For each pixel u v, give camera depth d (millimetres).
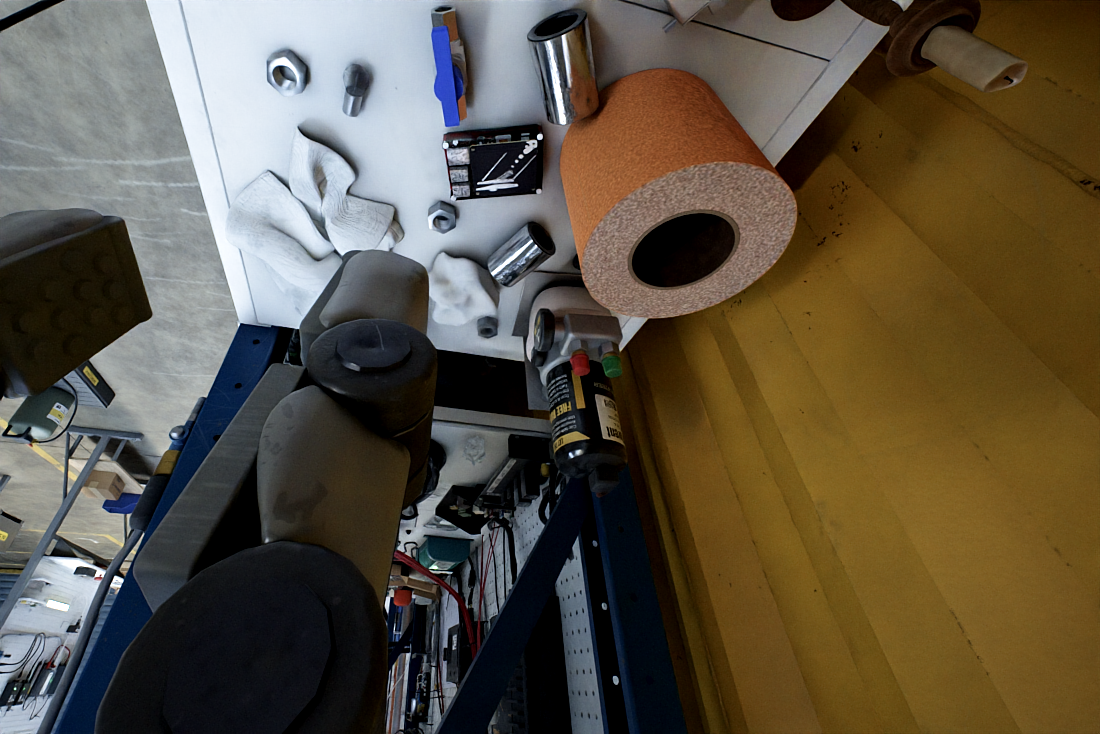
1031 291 333
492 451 829
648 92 359
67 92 1315
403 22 359
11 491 4180
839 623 444
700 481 640
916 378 410
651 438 743
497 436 779
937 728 335
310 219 485
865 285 471
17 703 2554
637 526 579
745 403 599
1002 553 331
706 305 392
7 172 1528
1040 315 330
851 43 365
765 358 541
